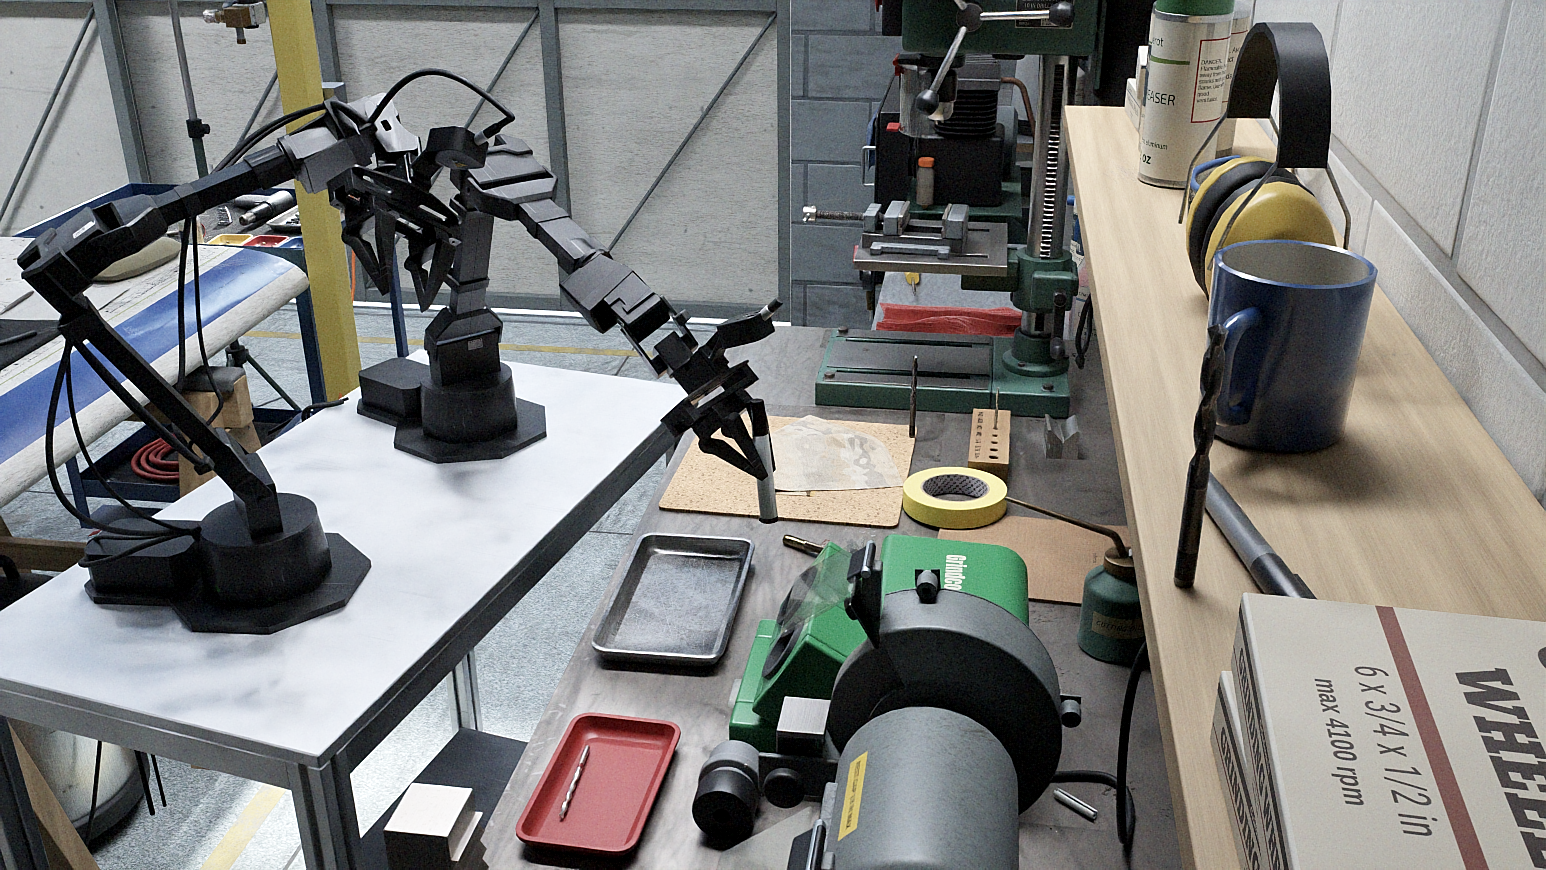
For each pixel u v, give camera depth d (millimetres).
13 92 4762
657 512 1636
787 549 1555
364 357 4517
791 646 1164
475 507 1714
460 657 1502
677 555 1540
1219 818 480
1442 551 646
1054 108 1777
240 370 2526
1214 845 468
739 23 4350
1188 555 610
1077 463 1747
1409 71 961
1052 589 1465
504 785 2185
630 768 1205
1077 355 1920
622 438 1894
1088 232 1112
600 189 4648
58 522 3508
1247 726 458
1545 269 708
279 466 1822
